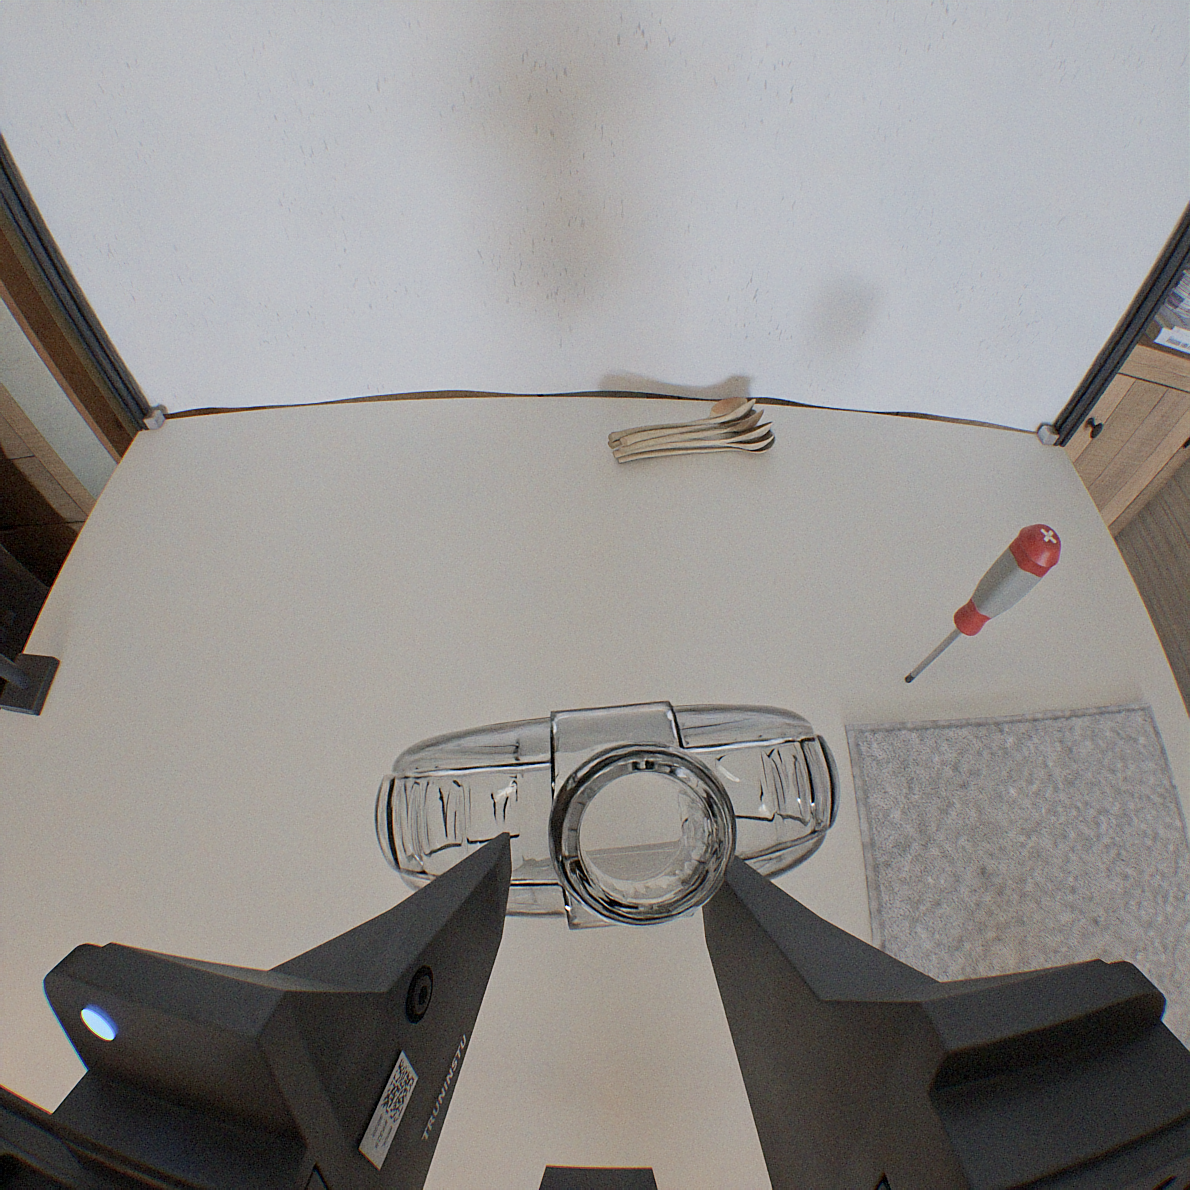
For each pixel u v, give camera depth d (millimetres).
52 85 287
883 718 436
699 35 326
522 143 403
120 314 507
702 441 567
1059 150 352
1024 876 359
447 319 560
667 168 424
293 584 499
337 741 423
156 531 533
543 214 459
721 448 584
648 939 353
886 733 425
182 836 375
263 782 402
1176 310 730
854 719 436
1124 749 408
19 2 215
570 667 460
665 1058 311
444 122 388
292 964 62
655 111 383
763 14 305
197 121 348
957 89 327
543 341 576
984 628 480
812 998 60
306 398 628
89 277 460
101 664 449
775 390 631
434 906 82
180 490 564
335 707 438
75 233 414
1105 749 409
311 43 318
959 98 333
